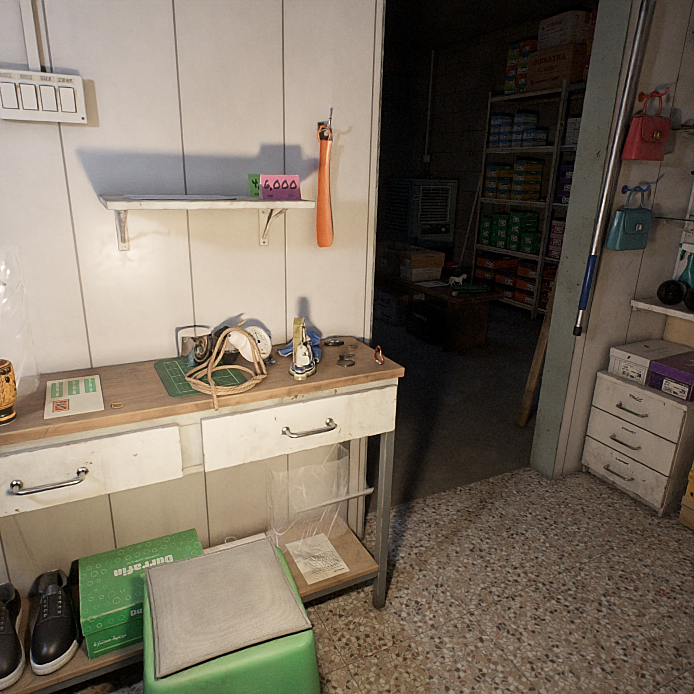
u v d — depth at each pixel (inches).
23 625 50.25
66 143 44.20
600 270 78.91
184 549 54.06
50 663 45.01
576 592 64.47
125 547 54.12
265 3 47.95
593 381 85.94
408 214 231.27
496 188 197.35
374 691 51.50
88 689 50.95
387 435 54.13
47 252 45.86
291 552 60.77
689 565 69.50
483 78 216.23
